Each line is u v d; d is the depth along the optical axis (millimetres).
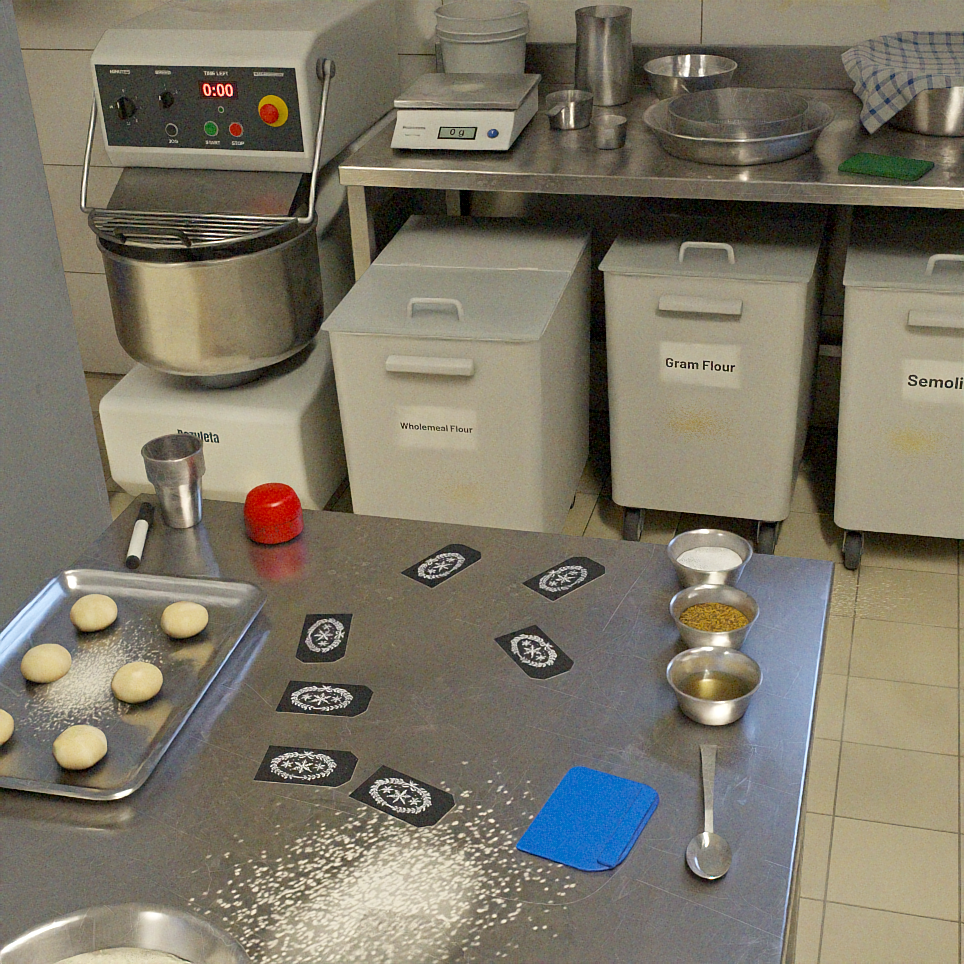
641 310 2940
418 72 3527
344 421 2818
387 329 2709
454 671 1484
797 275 2817
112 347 4146
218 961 1129
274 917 1201
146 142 3110
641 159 2874
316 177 2992
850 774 2556
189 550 1717
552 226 3131
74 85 3788
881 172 2702
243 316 3005
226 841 1283
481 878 1228
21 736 1421
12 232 1614
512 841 1265
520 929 1177
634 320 2955
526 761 1357
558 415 2927
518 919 1186
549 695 1442
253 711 1443
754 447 3020
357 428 2814
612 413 3081
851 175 2723
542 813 1290
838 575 3107
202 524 1769
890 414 2899
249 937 1183
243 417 3125
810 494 3411
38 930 1147
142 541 1717
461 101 2978
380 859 1254
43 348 1693
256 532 1713
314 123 3018
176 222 3020
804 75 3267
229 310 2990
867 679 2789
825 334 3568
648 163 2849
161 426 3187
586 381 3253
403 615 1577
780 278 2836
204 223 3006
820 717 2696
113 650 1541
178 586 1621
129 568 1682
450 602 1595
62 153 3892
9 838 1300
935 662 2825
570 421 3082
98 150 3859
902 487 2972
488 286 2845
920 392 2860
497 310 2736
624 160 2874
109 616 1568
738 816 1279
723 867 1218
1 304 1606
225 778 1357
